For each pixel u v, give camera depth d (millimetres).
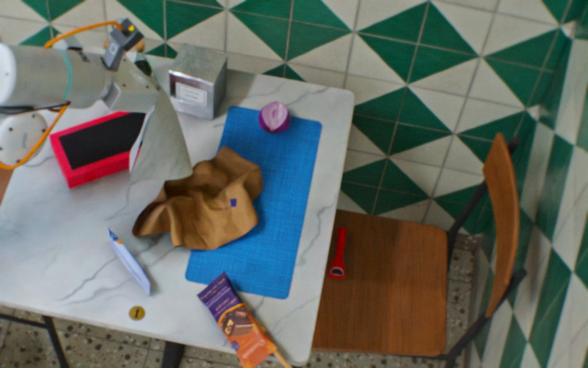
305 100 2282
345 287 2356
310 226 2101
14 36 2538
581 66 1983
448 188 2710
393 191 2775
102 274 2025
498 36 2189
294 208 2123
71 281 2013
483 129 2471
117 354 2733
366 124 2555
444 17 2178
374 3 2190
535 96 2326
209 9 2316
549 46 2177
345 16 2244
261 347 1904
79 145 2147
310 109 2269
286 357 1939
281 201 2131
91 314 1975
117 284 2013
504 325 2308
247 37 2372
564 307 1793
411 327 2304
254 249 2066
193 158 2185
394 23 2229
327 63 2391
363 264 2391
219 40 2401
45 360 2715
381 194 2799
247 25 2337
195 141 2210
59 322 2779
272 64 2435
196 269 2036
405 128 2535
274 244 2074
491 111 2407
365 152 2655
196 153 2193
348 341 2281
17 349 2729
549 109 2236
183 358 2734
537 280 2057
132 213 2105
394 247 2419
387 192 2785
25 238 2064
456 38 2225
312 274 2040
